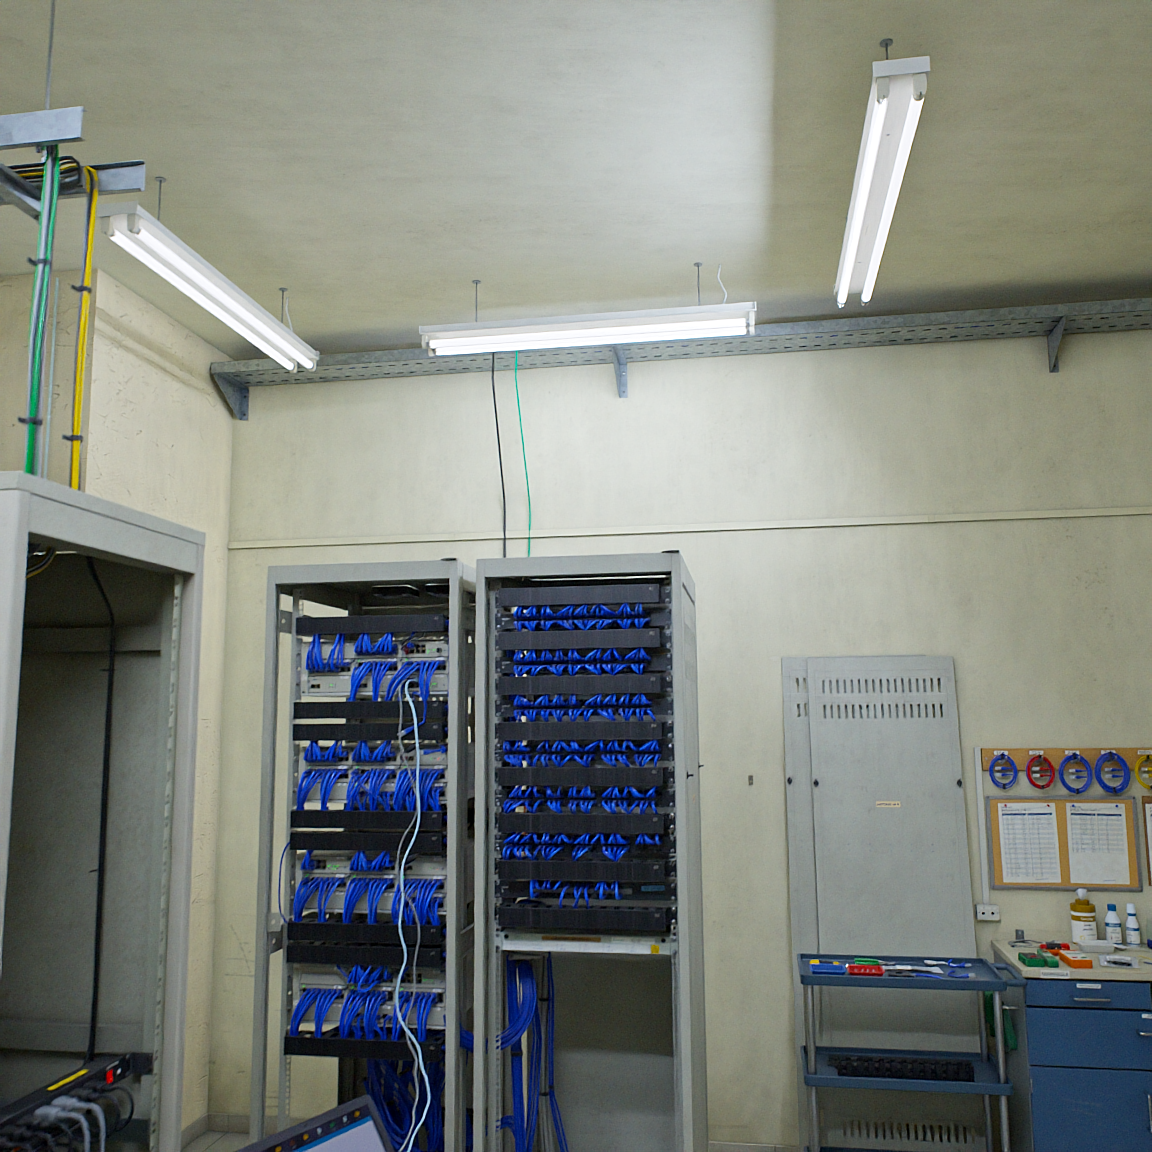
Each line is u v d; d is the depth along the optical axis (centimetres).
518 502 448.8
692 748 296.2
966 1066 357.4
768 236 359.9
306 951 279.7
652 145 301.9
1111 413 413.1
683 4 242.2
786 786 410.4
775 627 423.9
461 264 380.0
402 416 462.9
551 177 319.3
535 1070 293.2
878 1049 369.8
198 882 435.4
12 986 213.8
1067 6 244.1
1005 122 291.8
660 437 442.2
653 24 249.2
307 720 451.7
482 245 364.9
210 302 351.1
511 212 341.2
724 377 441.0
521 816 269.9
